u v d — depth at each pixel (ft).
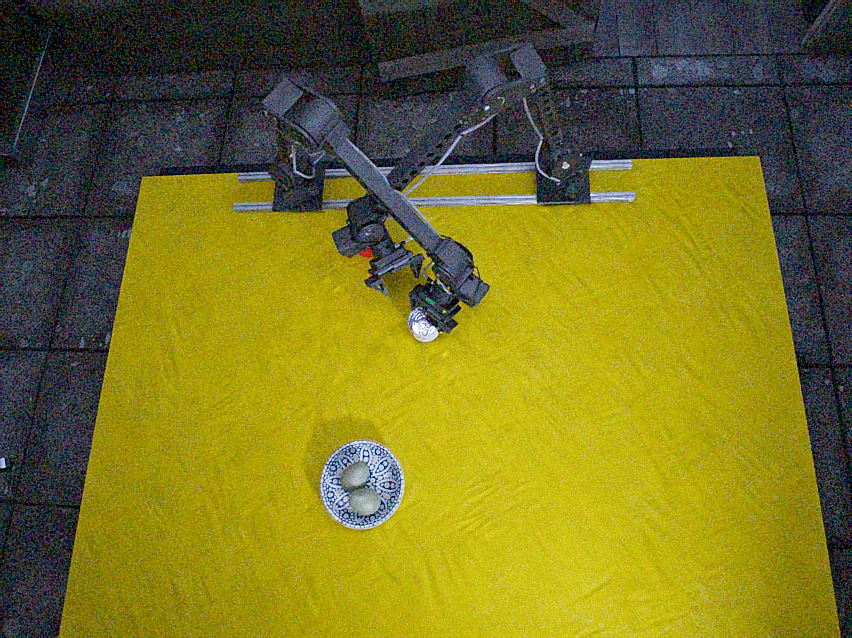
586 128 7.829
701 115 7.718
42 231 8.179
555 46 7.629
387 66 7.477
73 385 7.401
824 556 3.939
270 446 4.554
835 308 6.763
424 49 7.392
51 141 8.662
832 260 6.943
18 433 7.277
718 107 7.731
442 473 4.365
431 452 4.420
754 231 4.709
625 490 4.202
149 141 8.475
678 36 8.123
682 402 4.352
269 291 4.964
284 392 4.678
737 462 4.184
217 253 5.127
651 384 4.416
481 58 3.292
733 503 4.103
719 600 3.923
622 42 8.182
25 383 7.480
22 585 6.687
